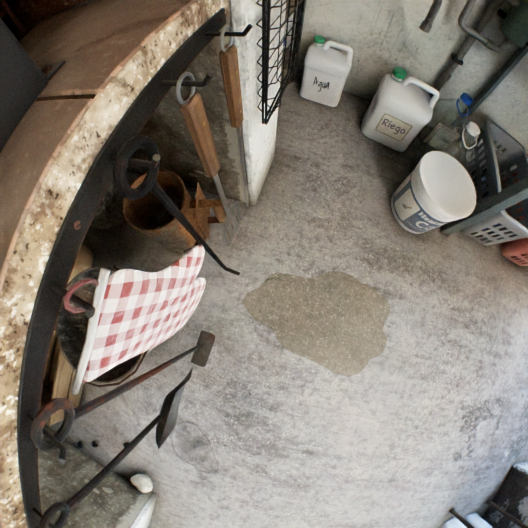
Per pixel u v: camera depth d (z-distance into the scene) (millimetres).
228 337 757
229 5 202
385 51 680
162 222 808
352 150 892
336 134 906
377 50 691
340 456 674
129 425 691
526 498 366
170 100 420
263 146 630
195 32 180
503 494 513
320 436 691
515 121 608
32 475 112
